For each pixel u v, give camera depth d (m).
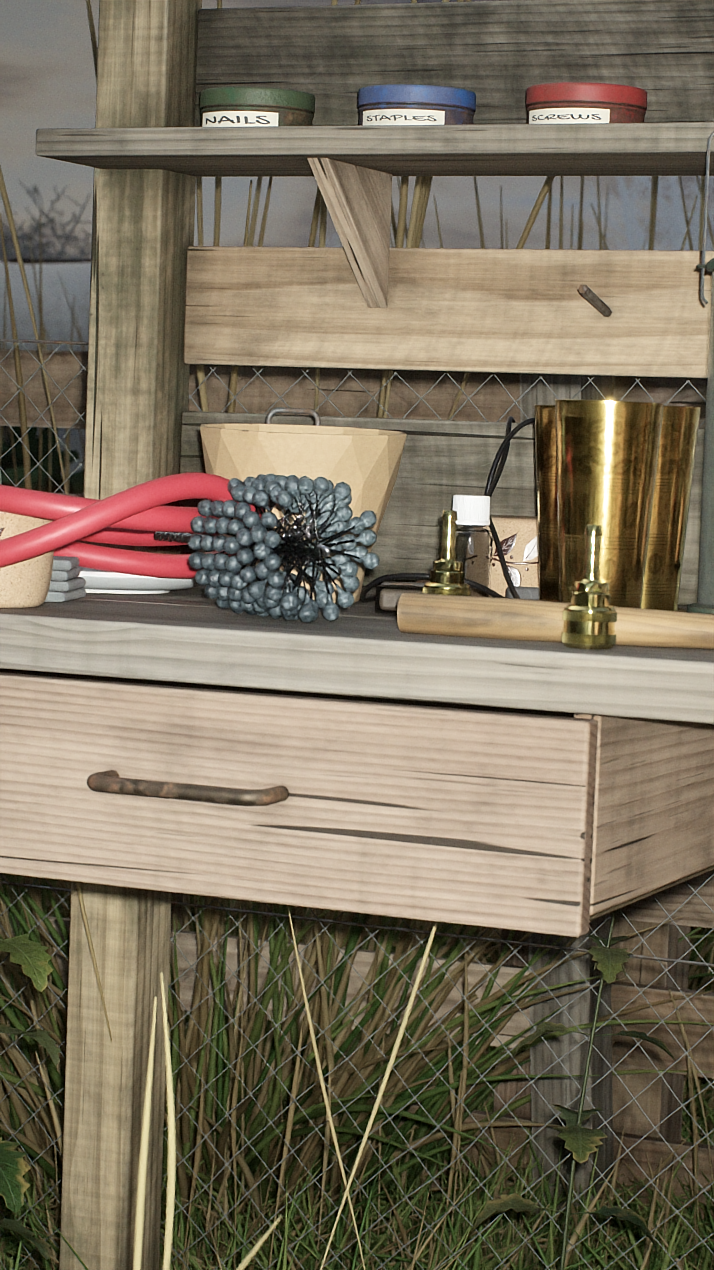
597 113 2.177
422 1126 3.424
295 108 2.300
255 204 3.984
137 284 2.415
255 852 1.803
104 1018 2.461
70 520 1.871
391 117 2.233
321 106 2.394
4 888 3.442
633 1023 3.345
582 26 2.298
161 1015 2.498
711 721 1.679
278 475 1.935
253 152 2.245
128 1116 2.457
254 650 1.797
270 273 2.415
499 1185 3.326
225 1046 3.355
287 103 2.291
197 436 2.450
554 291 2.313
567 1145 2.356
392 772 1.762
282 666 1.789
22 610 1.910
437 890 1.754
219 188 3.737
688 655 1.728
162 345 2.422
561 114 2.182
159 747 1.827
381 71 2.371
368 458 2.059
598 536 1.752
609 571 1.850
